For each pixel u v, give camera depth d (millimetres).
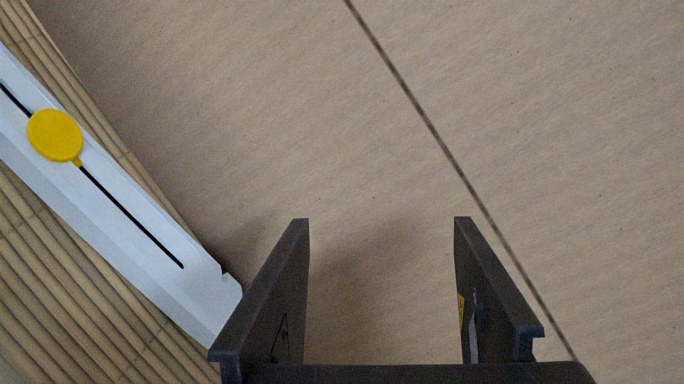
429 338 205
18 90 171
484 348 106
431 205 182
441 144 173
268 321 98
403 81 168
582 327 182
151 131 209
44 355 155
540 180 167
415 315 203
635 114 149
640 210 160
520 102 159
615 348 181
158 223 195
